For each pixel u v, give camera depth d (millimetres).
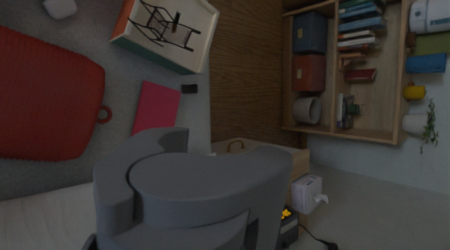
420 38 1366
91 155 468
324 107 1924
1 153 341
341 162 1888
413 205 1304
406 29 1284
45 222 358
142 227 85
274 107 1834
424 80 1464
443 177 1438
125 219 80
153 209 83
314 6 1617
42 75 357
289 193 937
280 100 1884
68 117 383
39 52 356
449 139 1403
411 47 1291
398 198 1389
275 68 1806
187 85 607
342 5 1499
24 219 350
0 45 325
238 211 97
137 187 86
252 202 103
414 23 1283
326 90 1899
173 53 489
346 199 1386
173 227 85
